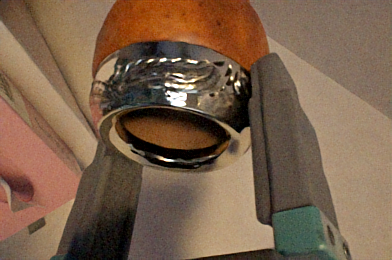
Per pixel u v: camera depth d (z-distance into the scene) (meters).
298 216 0.076
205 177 0.420
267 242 0.356
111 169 0.153
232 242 0.362
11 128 0.261
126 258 0.140
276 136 0.095
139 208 0.409
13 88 0.295
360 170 0.387
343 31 0.411
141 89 0.108
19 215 0.334
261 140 0.098
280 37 0.539
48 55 0.542
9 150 0.274
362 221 0.351
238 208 0.386
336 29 0.419
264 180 0.090
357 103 0.448
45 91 0.332
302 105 0.463
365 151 0.401
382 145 0.402
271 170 0.089
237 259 0.070
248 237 0.363
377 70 0.397
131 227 0.149
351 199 0.368
